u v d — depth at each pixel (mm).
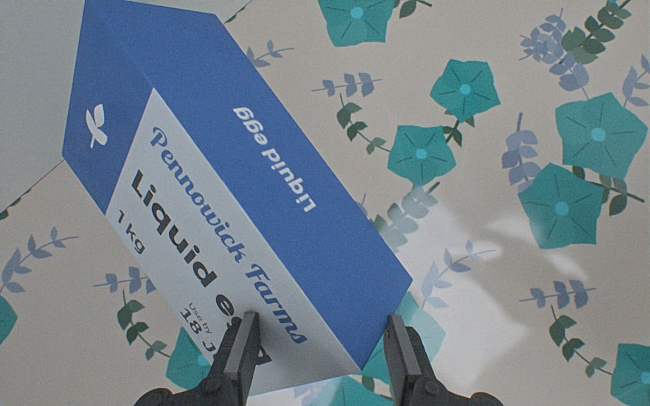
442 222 334
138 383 319
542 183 338
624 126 344
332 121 350
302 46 361
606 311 320
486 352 318
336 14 366
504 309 322
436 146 344
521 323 320
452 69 355
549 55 355
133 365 322
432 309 324
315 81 356
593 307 321
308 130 349
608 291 323
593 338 318
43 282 333
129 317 328
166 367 321
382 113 350
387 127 348
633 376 313
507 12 362
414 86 353
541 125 345
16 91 261
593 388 312
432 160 343
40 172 339
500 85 352
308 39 362
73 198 344
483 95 351
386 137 347
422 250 331
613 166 339
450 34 360
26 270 335
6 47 234
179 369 320
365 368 318
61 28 250
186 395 114
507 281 326
